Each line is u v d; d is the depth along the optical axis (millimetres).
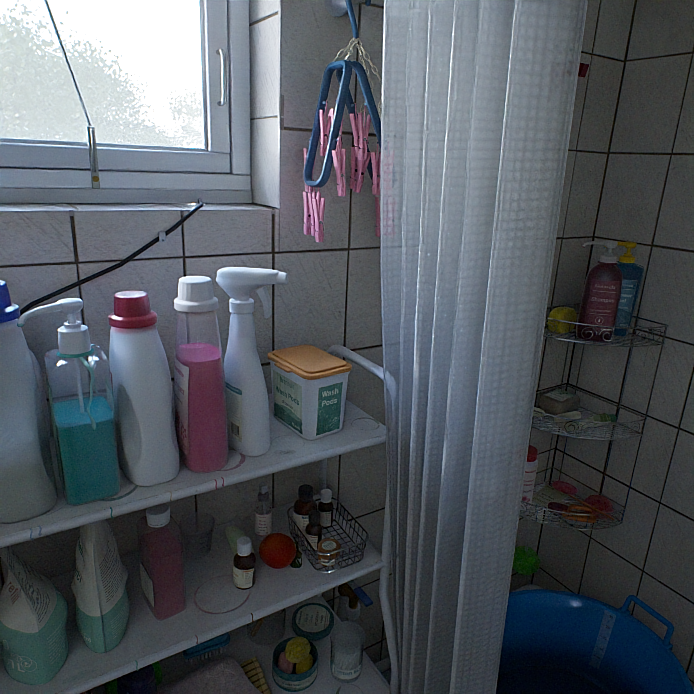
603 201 1418
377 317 1147
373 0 947
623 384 1438
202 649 1068
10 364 639
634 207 1353
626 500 1466
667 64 1248
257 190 1030
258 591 904
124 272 856
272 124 944
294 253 1003
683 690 1202
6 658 730
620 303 1333
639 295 1371
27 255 780
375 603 1407
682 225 1266
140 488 728
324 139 911
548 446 1624
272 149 956
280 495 1144
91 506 686
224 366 815
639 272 1306
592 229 1445
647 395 1388
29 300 798
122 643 797
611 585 1548
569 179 1341
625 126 1345
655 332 1350
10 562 703
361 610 1386
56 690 723
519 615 1449
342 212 1032
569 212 1376
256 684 1013
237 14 940
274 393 916
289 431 898
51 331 825
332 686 1032
